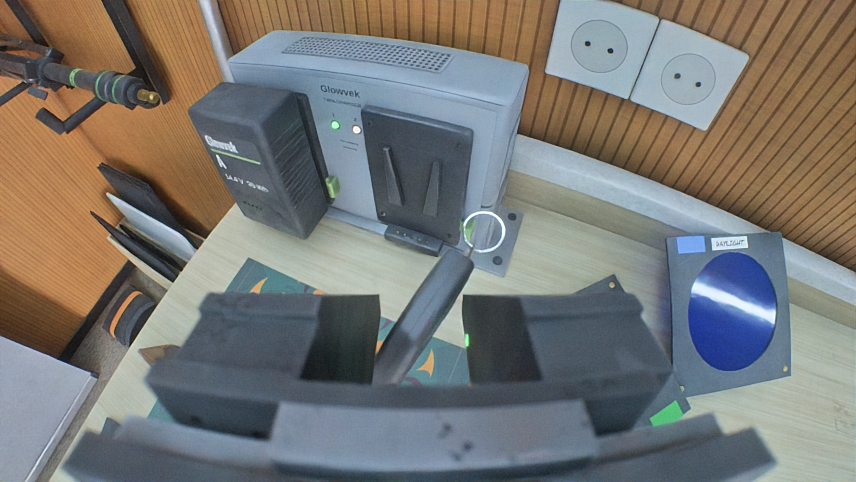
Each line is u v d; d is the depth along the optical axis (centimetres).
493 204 30.7
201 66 46.2
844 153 19.9
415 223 34.6
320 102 27.1
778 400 25.8
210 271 35.0
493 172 26.5
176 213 116.1
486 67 24.3
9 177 72.3
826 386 25.8
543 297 6.2
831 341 29.0
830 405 24.5
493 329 8.5
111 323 113.2
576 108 31.7
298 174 29.5
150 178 99.3
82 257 108.0
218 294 6.1
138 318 119.2
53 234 93.1
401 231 35.6
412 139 25.9
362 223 38.5
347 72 24.0
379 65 24.3
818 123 19.8
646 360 5.0
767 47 18.3
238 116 23.0
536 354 5.3
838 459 21.1
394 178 29.5
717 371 26.4
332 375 6.6
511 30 28.1
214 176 75.8
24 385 71.8
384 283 34.7
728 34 19.4
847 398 24.6
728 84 21.7
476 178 27.6
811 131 20.6
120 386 26.6
